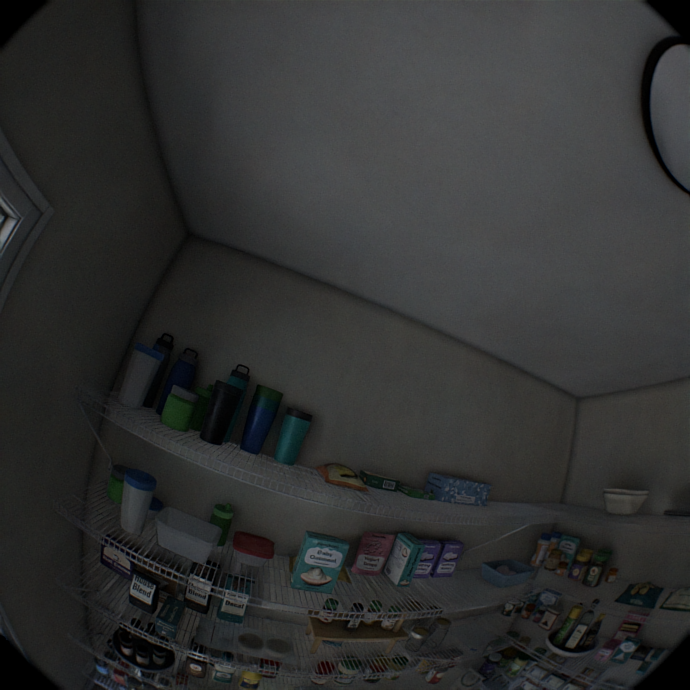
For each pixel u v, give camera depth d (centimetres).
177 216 79.2
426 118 35.7
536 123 28.1
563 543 85.8
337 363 96.2
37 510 31.7
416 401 100.4
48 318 37.4
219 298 90.8
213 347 86.4
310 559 59.1
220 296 91.0
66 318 43.8
